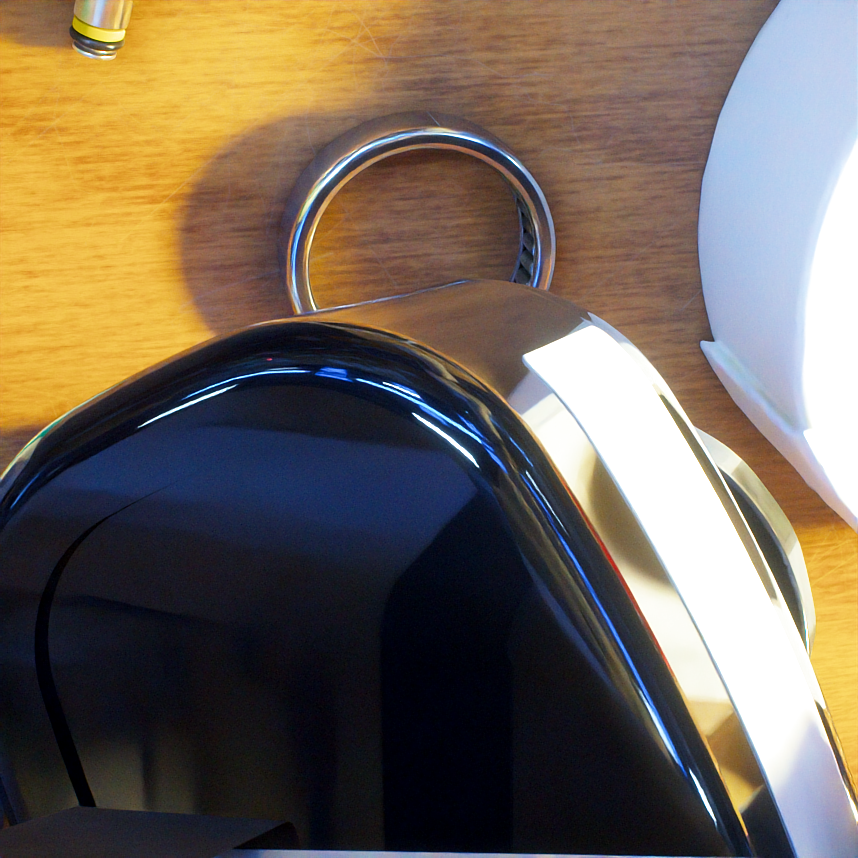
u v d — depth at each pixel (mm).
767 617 122
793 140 326
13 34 319
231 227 344
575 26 343
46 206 334
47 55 322
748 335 347
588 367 115
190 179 338
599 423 108
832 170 310
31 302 341
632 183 359
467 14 337
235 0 326
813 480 346
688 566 109
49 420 352
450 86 342
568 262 363
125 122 330
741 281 345
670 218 364
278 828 79
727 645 109
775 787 105
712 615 109
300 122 338
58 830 71
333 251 351
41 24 319
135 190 336
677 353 378
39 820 74
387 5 332
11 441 352
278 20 329
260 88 334
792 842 105
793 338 324
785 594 145
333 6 330
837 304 320
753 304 341
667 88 352
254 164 339
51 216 335
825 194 311
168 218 340
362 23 333
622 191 359
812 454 333
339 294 355
